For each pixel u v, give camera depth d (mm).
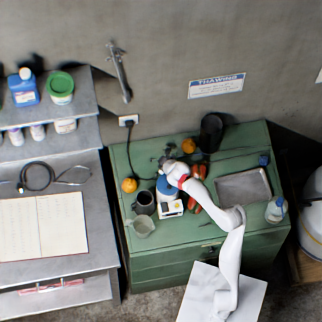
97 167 4125
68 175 4102
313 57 3819
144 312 4893
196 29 3371
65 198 4060
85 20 3141
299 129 4590
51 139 3715
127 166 4226
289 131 4586
